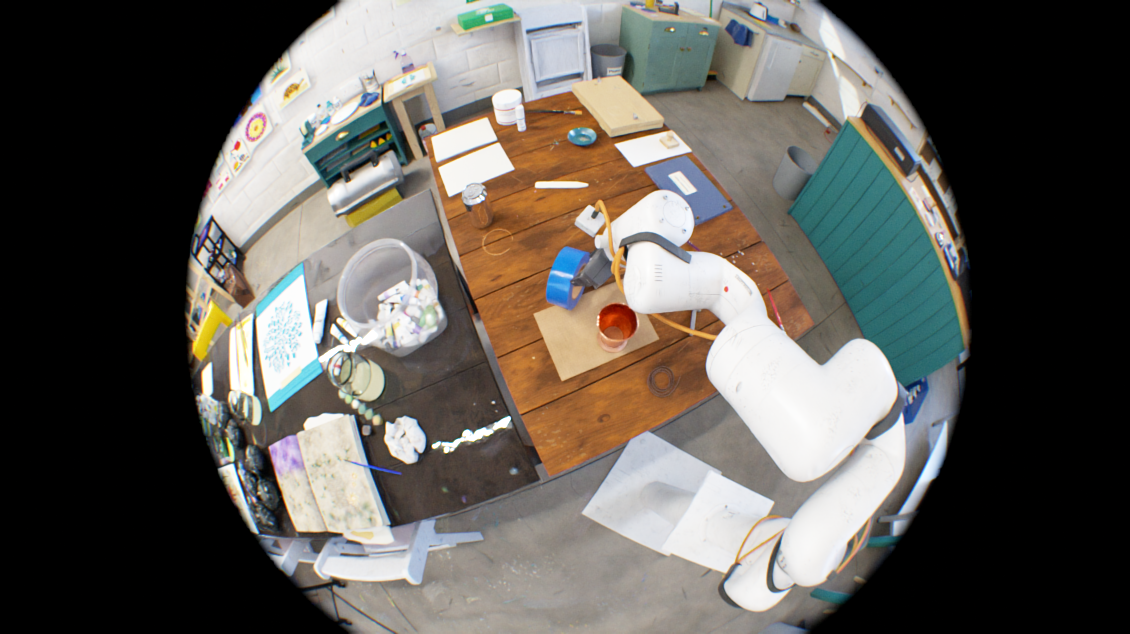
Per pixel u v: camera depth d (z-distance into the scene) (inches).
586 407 29.41
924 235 35.23
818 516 8.02
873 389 7.76
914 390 54.30
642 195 37.77
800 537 7.91
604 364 30.81
